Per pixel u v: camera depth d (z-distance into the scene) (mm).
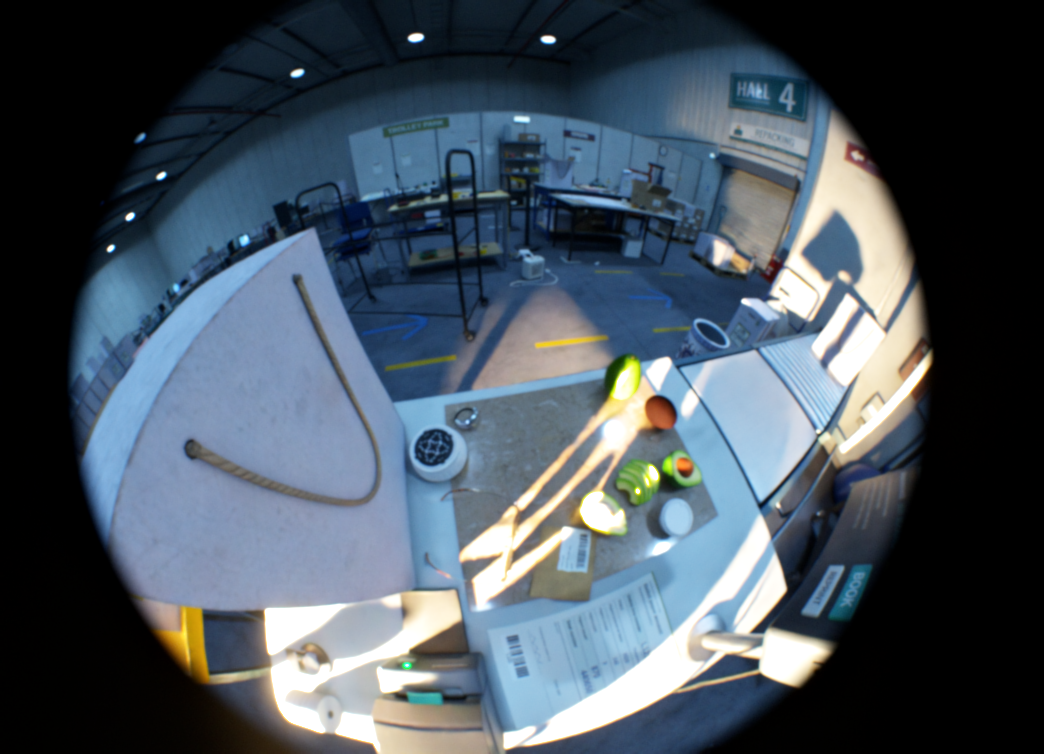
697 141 3969
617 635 224
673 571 282
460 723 86
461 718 94
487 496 409
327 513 167
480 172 4587
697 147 4113
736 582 225
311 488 157
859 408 544
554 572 310
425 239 3626
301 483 147
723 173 3748
